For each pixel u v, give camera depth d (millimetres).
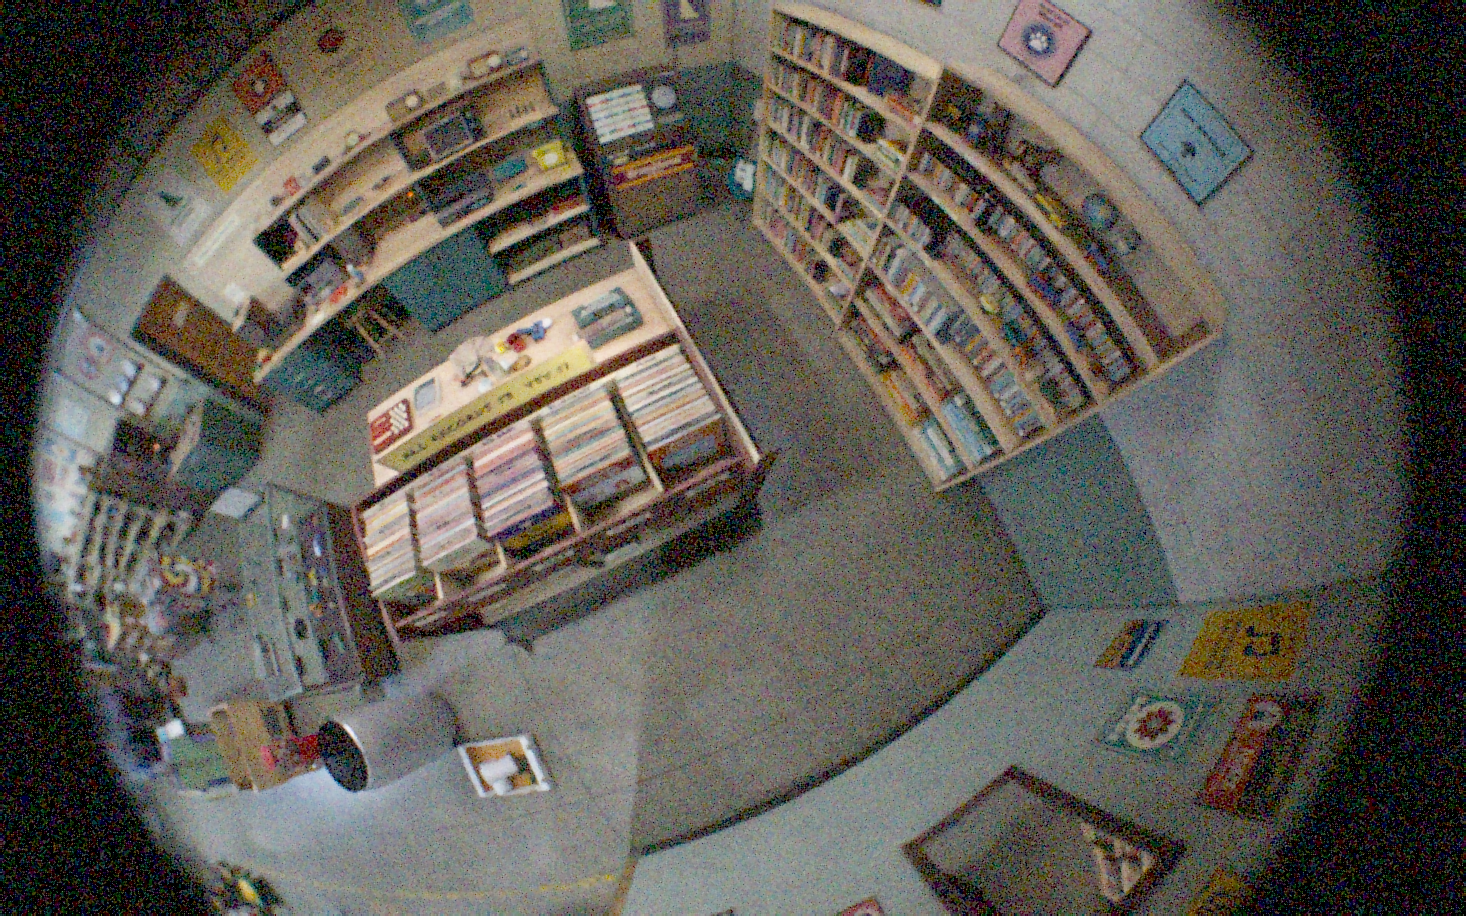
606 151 2406
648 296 2087
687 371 1707
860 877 993
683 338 1724
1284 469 518
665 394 1657
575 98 2151
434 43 1281
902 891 815
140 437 1183
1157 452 1160
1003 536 2458
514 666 2169
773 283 3077
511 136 2256
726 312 2978
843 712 2118
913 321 2217
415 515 1549
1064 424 1341
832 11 1398
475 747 1954
